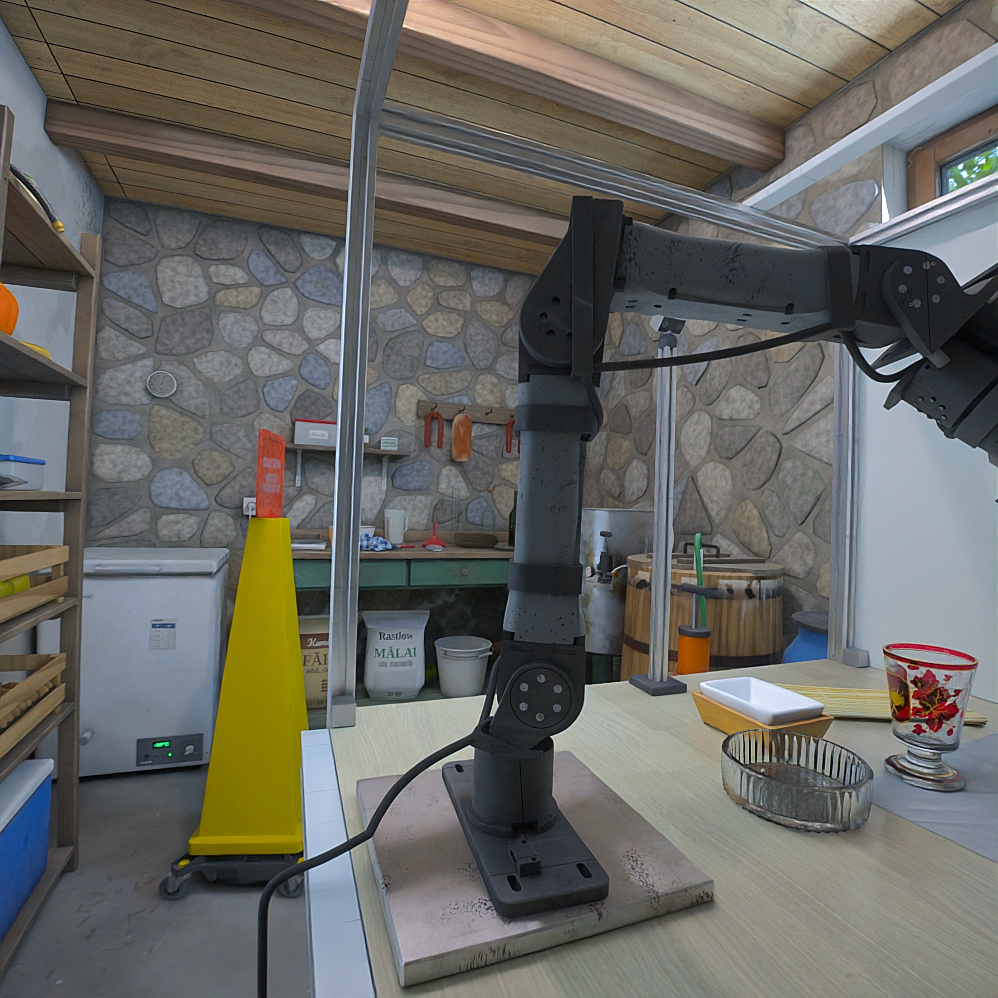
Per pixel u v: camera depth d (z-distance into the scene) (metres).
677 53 1.637
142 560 2.070
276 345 2.804
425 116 0.691
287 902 1.463
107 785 2.000
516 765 0.391
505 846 0.377
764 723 0.583
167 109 1.941
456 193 2.428
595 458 3.116
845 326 0.379
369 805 0.440
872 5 1.425
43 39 1.613
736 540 2.125
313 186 2.229
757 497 2.037
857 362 0.399
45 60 1.697
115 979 1.180
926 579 0.855
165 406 2.628
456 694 2.702
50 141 1.931
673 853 0.389
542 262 3.165
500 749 0.385
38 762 1.412
